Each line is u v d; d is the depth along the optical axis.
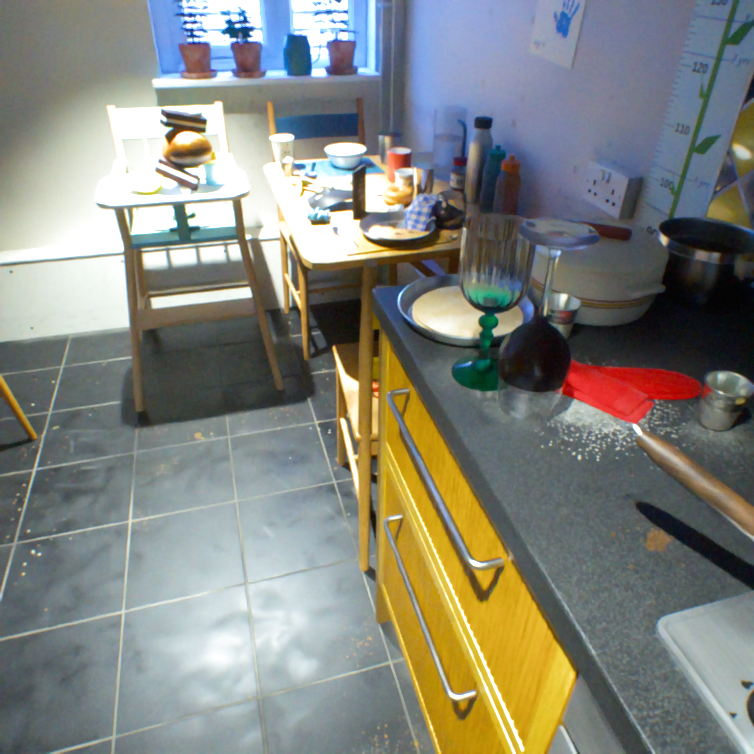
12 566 1.596
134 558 1.622
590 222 0.875
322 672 1.367
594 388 0.724
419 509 0.942
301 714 1.290
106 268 2.475
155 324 1.978
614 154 1.275
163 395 2.232
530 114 1.572
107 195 1.775
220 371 2.367
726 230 0.980
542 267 0.861
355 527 1.719
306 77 2.314
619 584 0.506
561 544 0.540
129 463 1.927
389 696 1.324
